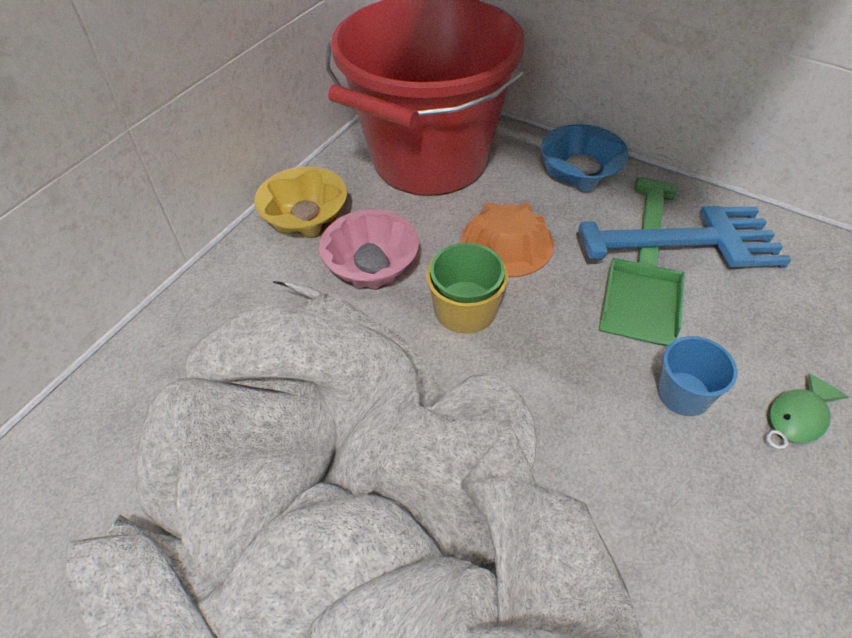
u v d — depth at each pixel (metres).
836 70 0.547
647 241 0.599
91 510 0.462
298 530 0.354
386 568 0.357
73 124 0.455
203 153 0.580
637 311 0.569
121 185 0.515
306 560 0.344
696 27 0.587
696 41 0.596
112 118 0.482
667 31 0.604
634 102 0.674
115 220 0.524
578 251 0.624
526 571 0.377
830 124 0.582
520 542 0.377
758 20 0.554
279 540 0.348
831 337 0.552
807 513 0.452
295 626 0.346
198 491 0.368
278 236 0.644
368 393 0.477
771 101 0.597
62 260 0.494
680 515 0.454
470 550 0.415
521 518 0.383
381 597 0.328
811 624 0.404
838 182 0.615
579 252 0.623
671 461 0.481
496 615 0.348
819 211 0.646
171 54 0.505
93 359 0.550
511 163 0.713
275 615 0.339
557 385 0.526
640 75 0.650
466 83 0.547
